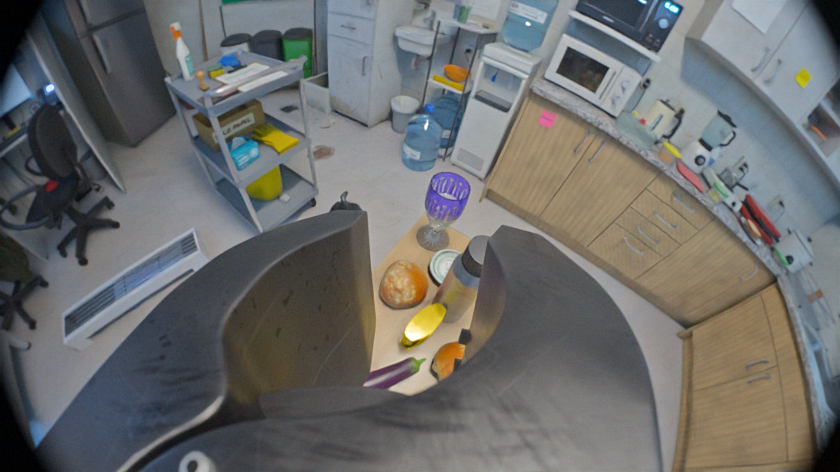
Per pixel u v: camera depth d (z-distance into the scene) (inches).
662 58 40.18
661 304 59.90
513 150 56.83
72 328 26.29
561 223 61.93
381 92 77.41
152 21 52.06
